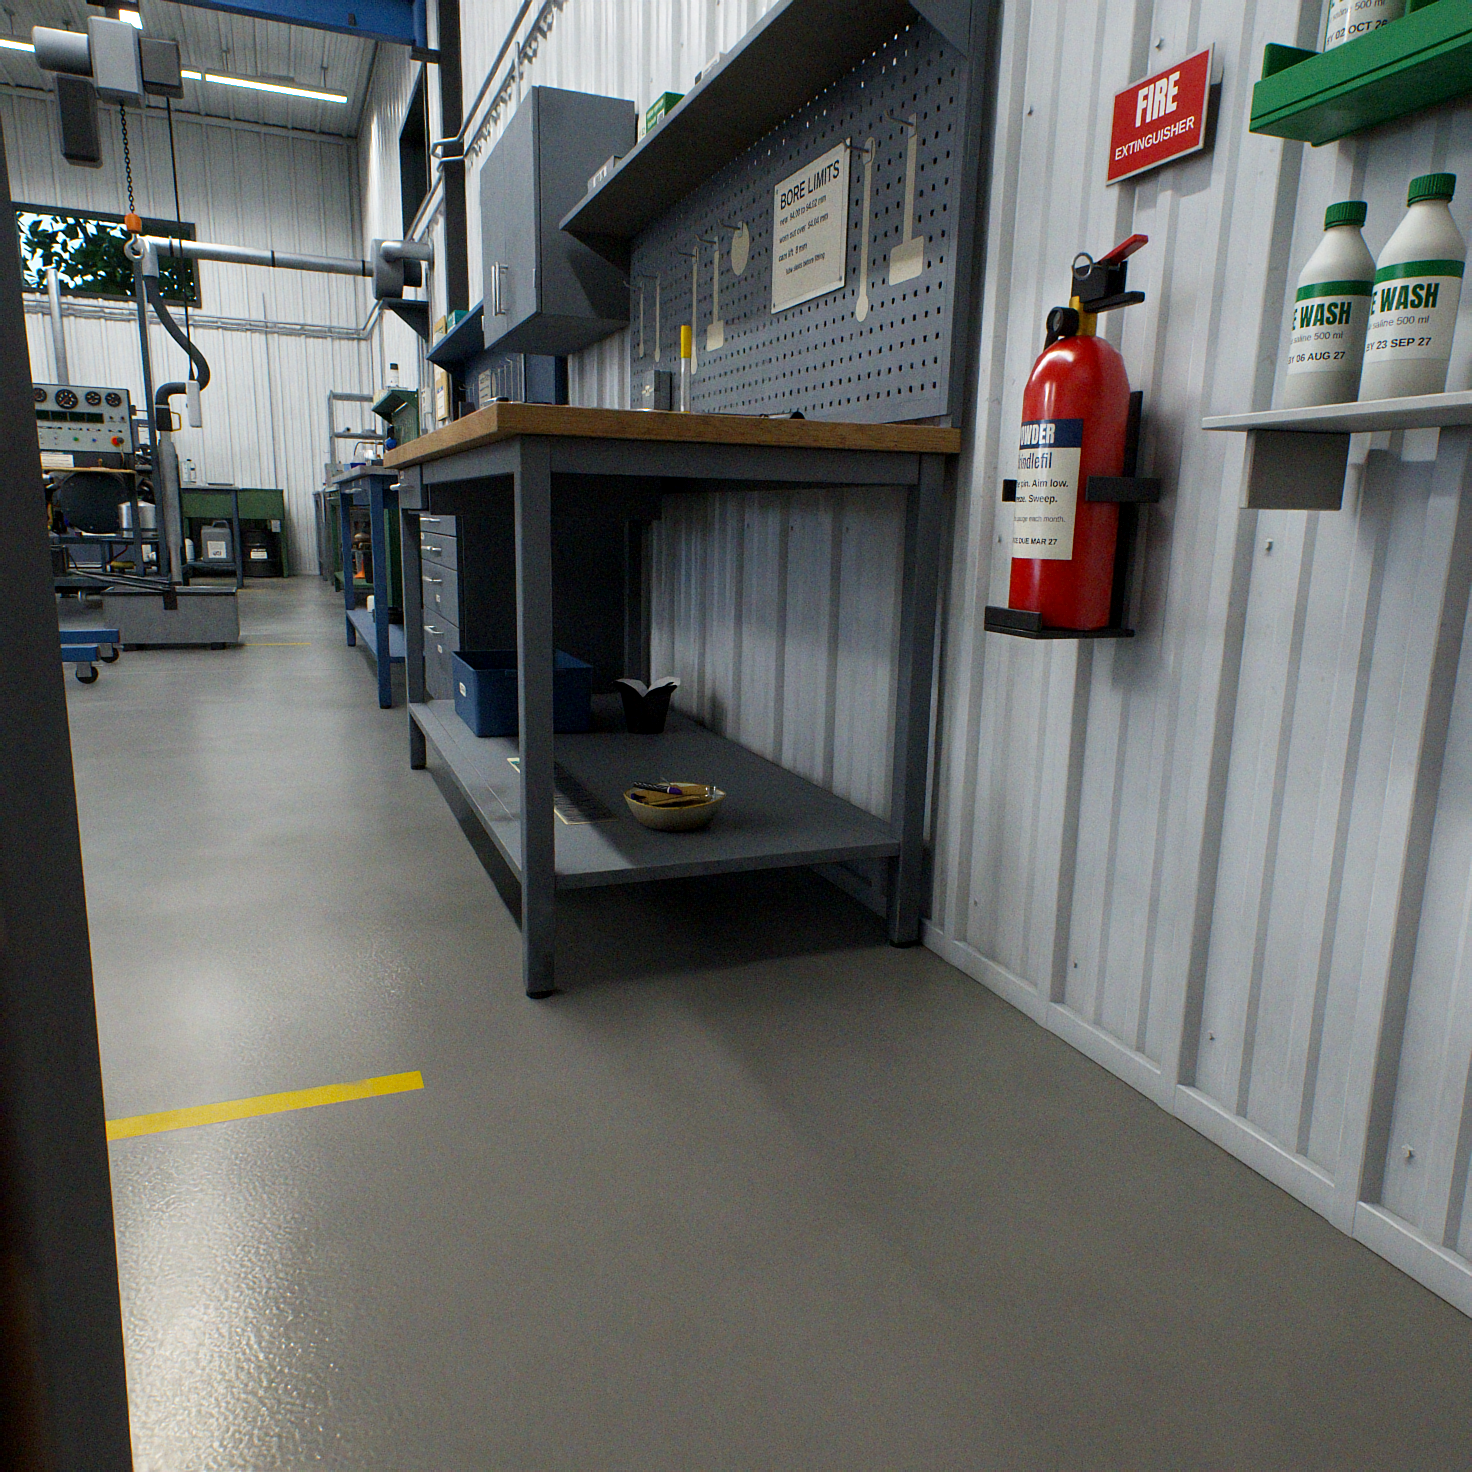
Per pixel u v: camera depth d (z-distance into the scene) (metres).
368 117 10.717
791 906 2.234
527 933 1.757
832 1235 1.217
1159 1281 1.159
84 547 10.926
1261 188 1.275
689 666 3.189
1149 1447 0.955
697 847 1.922
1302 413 1.048
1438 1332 1.102
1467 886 1.116
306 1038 1.640
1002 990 1.822
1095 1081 1.565
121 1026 1.670
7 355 0.114
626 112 3.312
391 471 4.151
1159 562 1.474
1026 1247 1.206
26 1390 0.106
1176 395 1.433
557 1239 1.201
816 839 1.985
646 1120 1.436
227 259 7.270
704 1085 1.527
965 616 1.860
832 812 2.170
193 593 5.865
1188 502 1.414
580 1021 1.710
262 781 3.154
